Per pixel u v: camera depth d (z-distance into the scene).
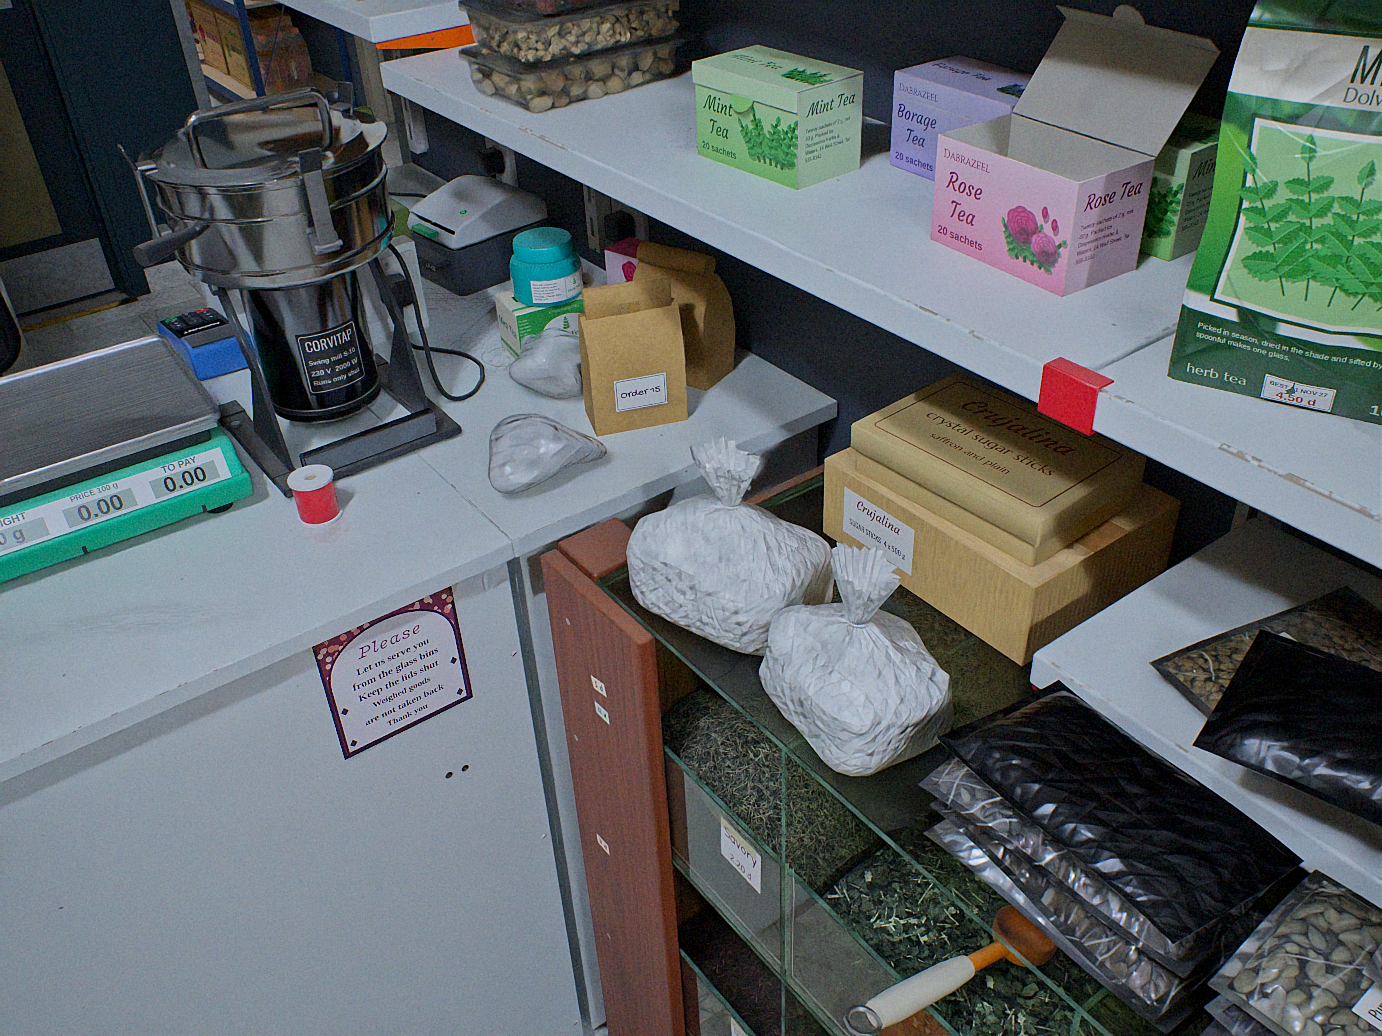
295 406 1.378
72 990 1.189
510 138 1.252
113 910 1.176
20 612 1.188
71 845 1.115
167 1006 1.271
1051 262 0.850
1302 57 0.645
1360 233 0.644
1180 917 0.679
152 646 1.137
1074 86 0.898
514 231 1.794
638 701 1.110
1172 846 0.711
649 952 1.358
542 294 1.516
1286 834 0.756
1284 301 0.682
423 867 1.410
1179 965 0.698
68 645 1.144
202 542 1.272
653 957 1.353
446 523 1.282
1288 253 0.672
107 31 3.752
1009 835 0.771
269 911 1.297
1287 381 0.705
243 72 5.767
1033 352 0.789
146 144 3.962
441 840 1.408
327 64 5.876
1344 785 0.675
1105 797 0.743
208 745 1.156
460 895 1.471
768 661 0.974
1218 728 0.726
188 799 1.170
